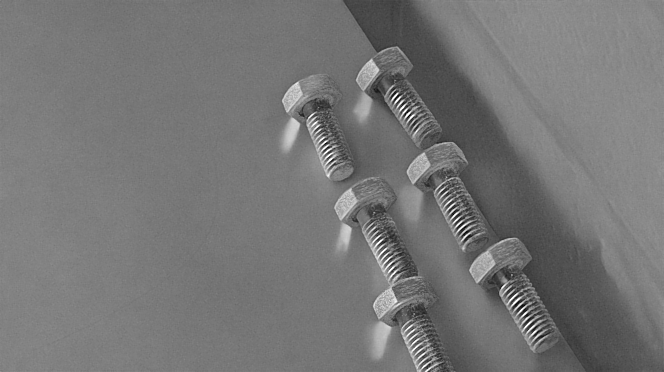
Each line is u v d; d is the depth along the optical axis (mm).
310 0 587
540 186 574
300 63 571
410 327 498
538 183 574
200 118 558
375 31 670
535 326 501
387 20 653
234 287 520
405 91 549
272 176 544
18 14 584
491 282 514
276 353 507
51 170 546
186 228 533
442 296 518
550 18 521
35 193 540
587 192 541
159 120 557
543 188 572
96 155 549
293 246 529
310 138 553
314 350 507
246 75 568
